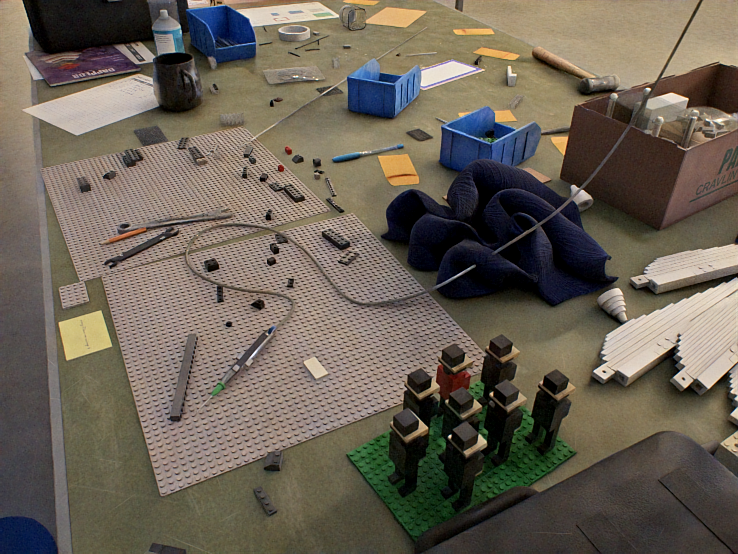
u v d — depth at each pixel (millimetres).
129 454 621
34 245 2341
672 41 4551
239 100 1387
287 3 2099
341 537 552
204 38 1589
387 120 1304
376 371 715
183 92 1298
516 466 610
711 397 689
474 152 1070
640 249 923
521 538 435
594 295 834
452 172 1117
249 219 976
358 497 584
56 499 579
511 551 427
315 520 565
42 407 1706
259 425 650
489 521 445
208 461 612
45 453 1584
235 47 1578
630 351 730
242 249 912
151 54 1643
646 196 964
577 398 686
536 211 861
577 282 846
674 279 833
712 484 471
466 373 622
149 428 646
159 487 589
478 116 1162
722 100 1222
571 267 841
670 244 935
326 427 647
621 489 467
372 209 1010
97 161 1137
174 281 848
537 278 810
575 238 838
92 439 635
